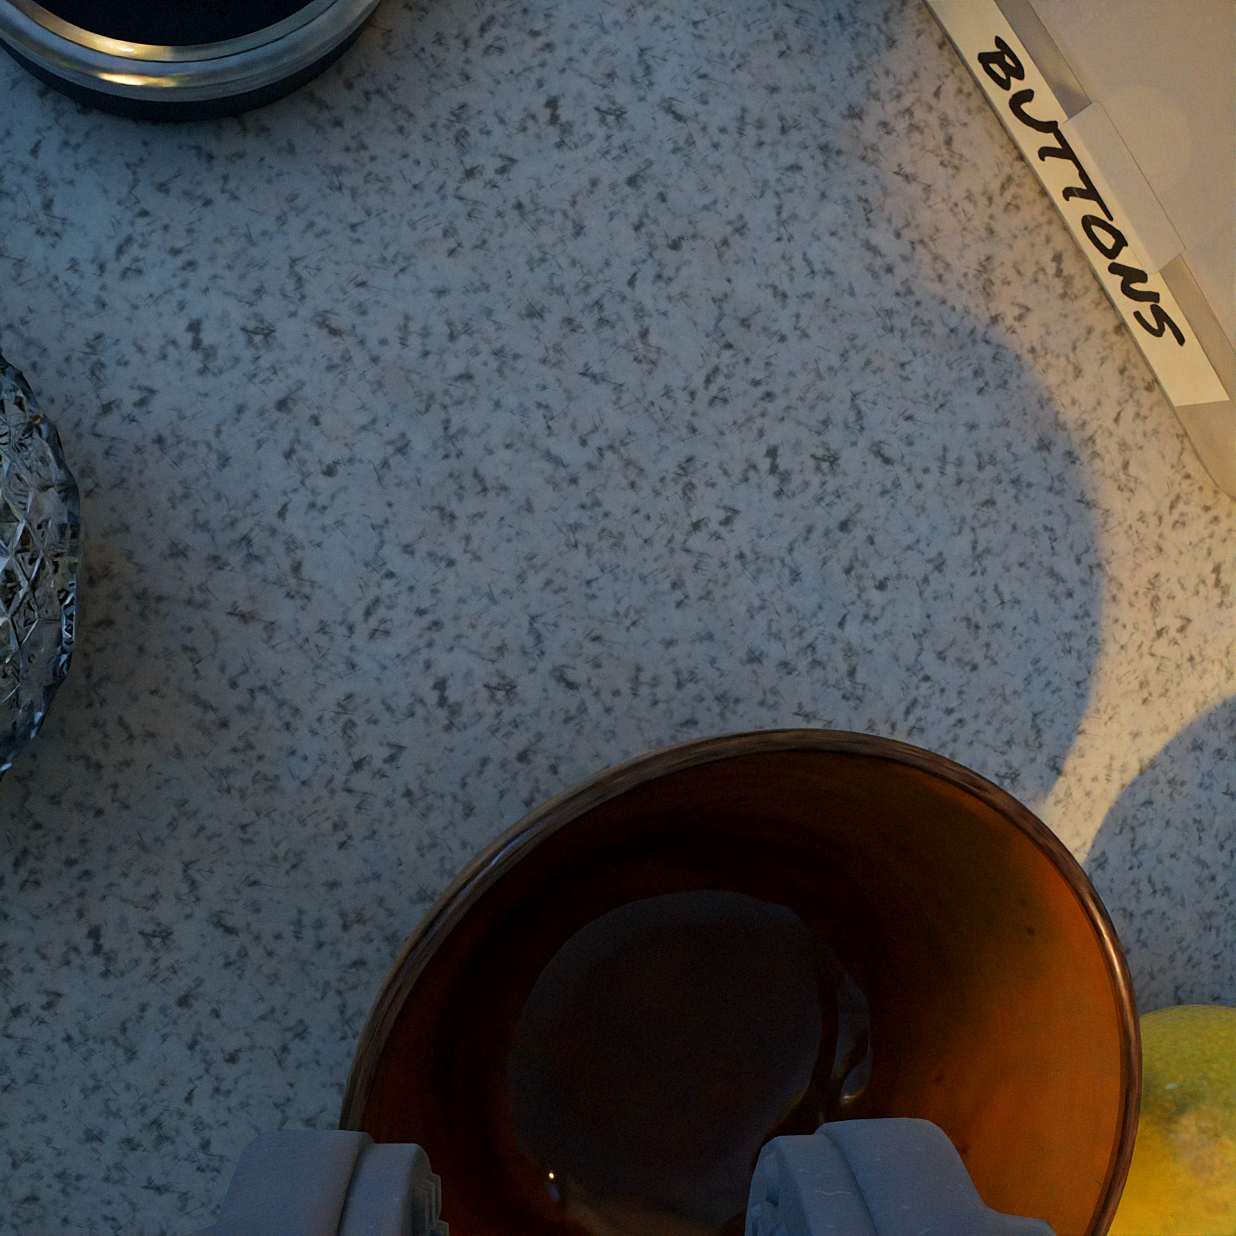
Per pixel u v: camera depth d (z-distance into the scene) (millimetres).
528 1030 230
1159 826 276
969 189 247
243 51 190
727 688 248
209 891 230
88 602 219
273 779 231
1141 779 273
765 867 230
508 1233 221
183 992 231
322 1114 240
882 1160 74
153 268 215
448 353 228
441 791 238
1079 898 193
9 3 181
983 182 248
